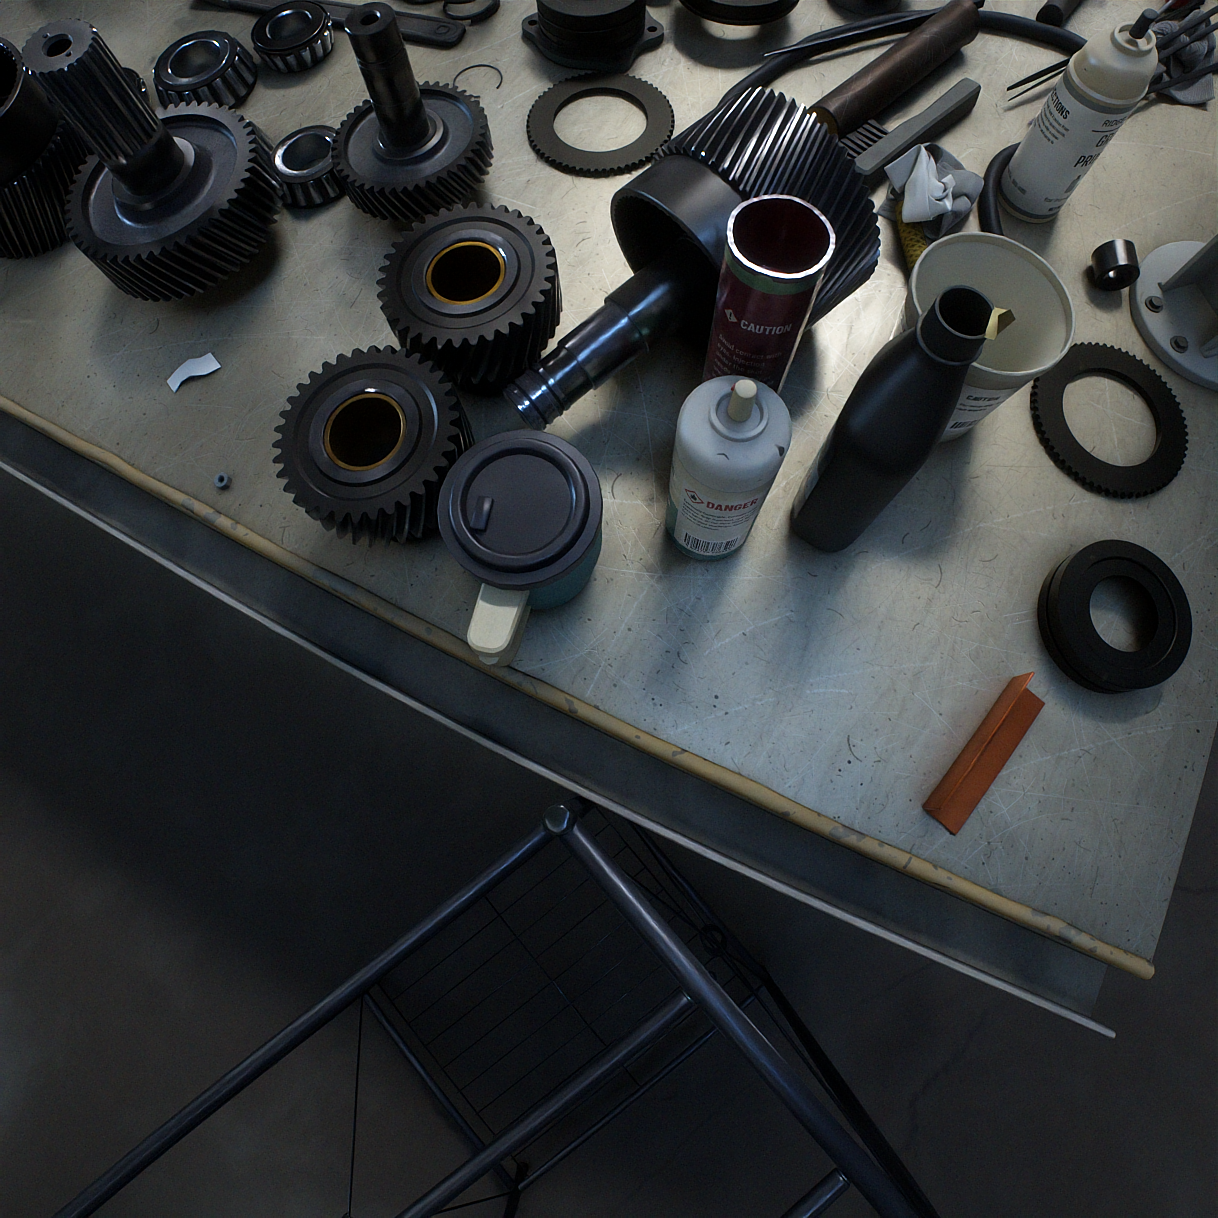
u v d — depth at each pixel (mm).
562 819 408
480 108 580
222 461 575
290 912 1238
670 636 524
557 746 548
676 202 433
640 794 537
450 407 465
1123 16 695
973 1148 1091
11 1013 1192
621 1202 1090
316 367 596
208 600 1404
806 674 513
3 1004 1196
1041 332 473
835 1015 1164
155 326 617
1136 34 460
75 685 1364
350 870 1257
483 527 429
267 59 685
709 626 525
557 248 620
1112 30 474
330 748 1318
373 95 518
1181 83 664
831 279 471
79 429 591
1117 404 564
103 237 539
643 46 683
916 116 622
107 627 1396
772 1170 1096
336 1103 1145
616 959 1204
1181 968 1152
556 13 634
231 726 1334
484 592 442
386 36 471
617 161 638
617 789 539
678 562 538
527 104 672
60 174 610
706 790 536
